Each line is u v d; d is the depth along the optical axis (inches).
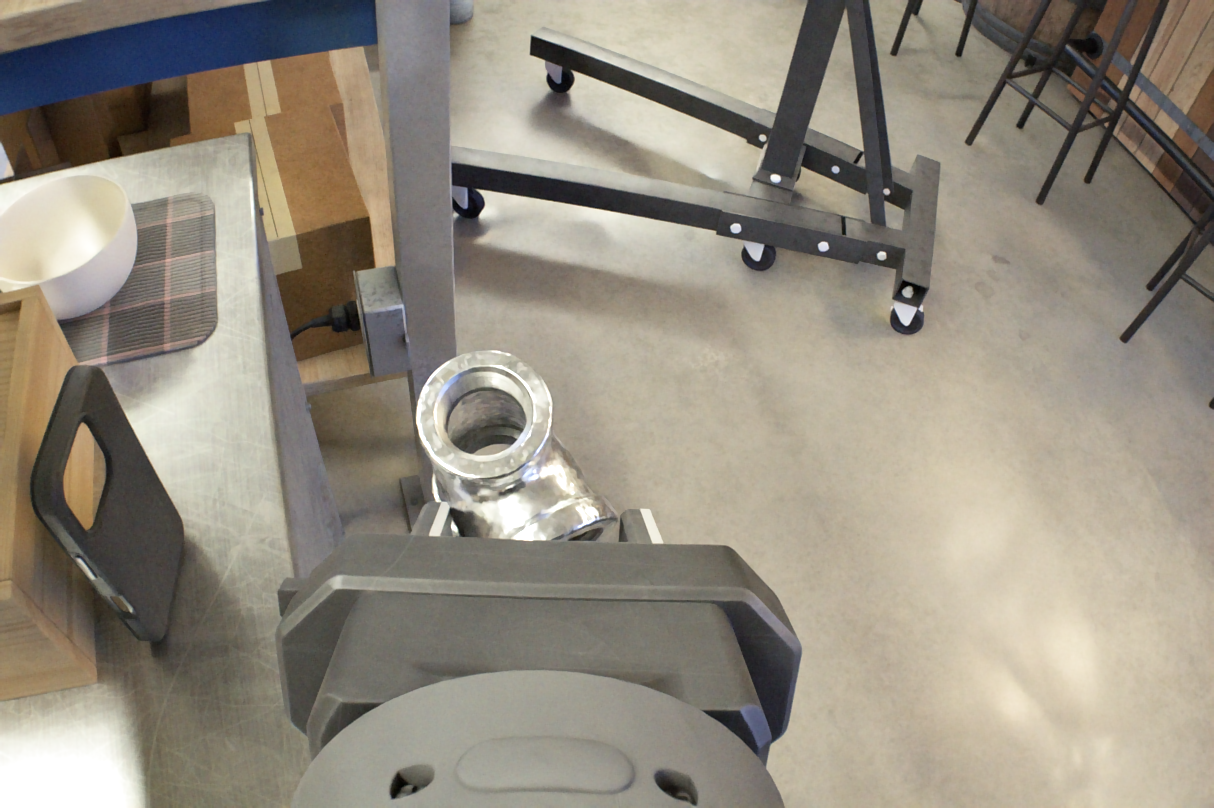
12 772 14.71
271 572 18.32
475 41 86.75
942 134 86.98
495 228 69.46
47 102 29.01
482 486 9.35
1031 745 48.46
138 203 24.62
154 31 28.74
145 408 20.38
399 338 39.77
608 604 7.25
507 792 3.96
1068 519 58.95
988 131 89.01
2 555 13.32
